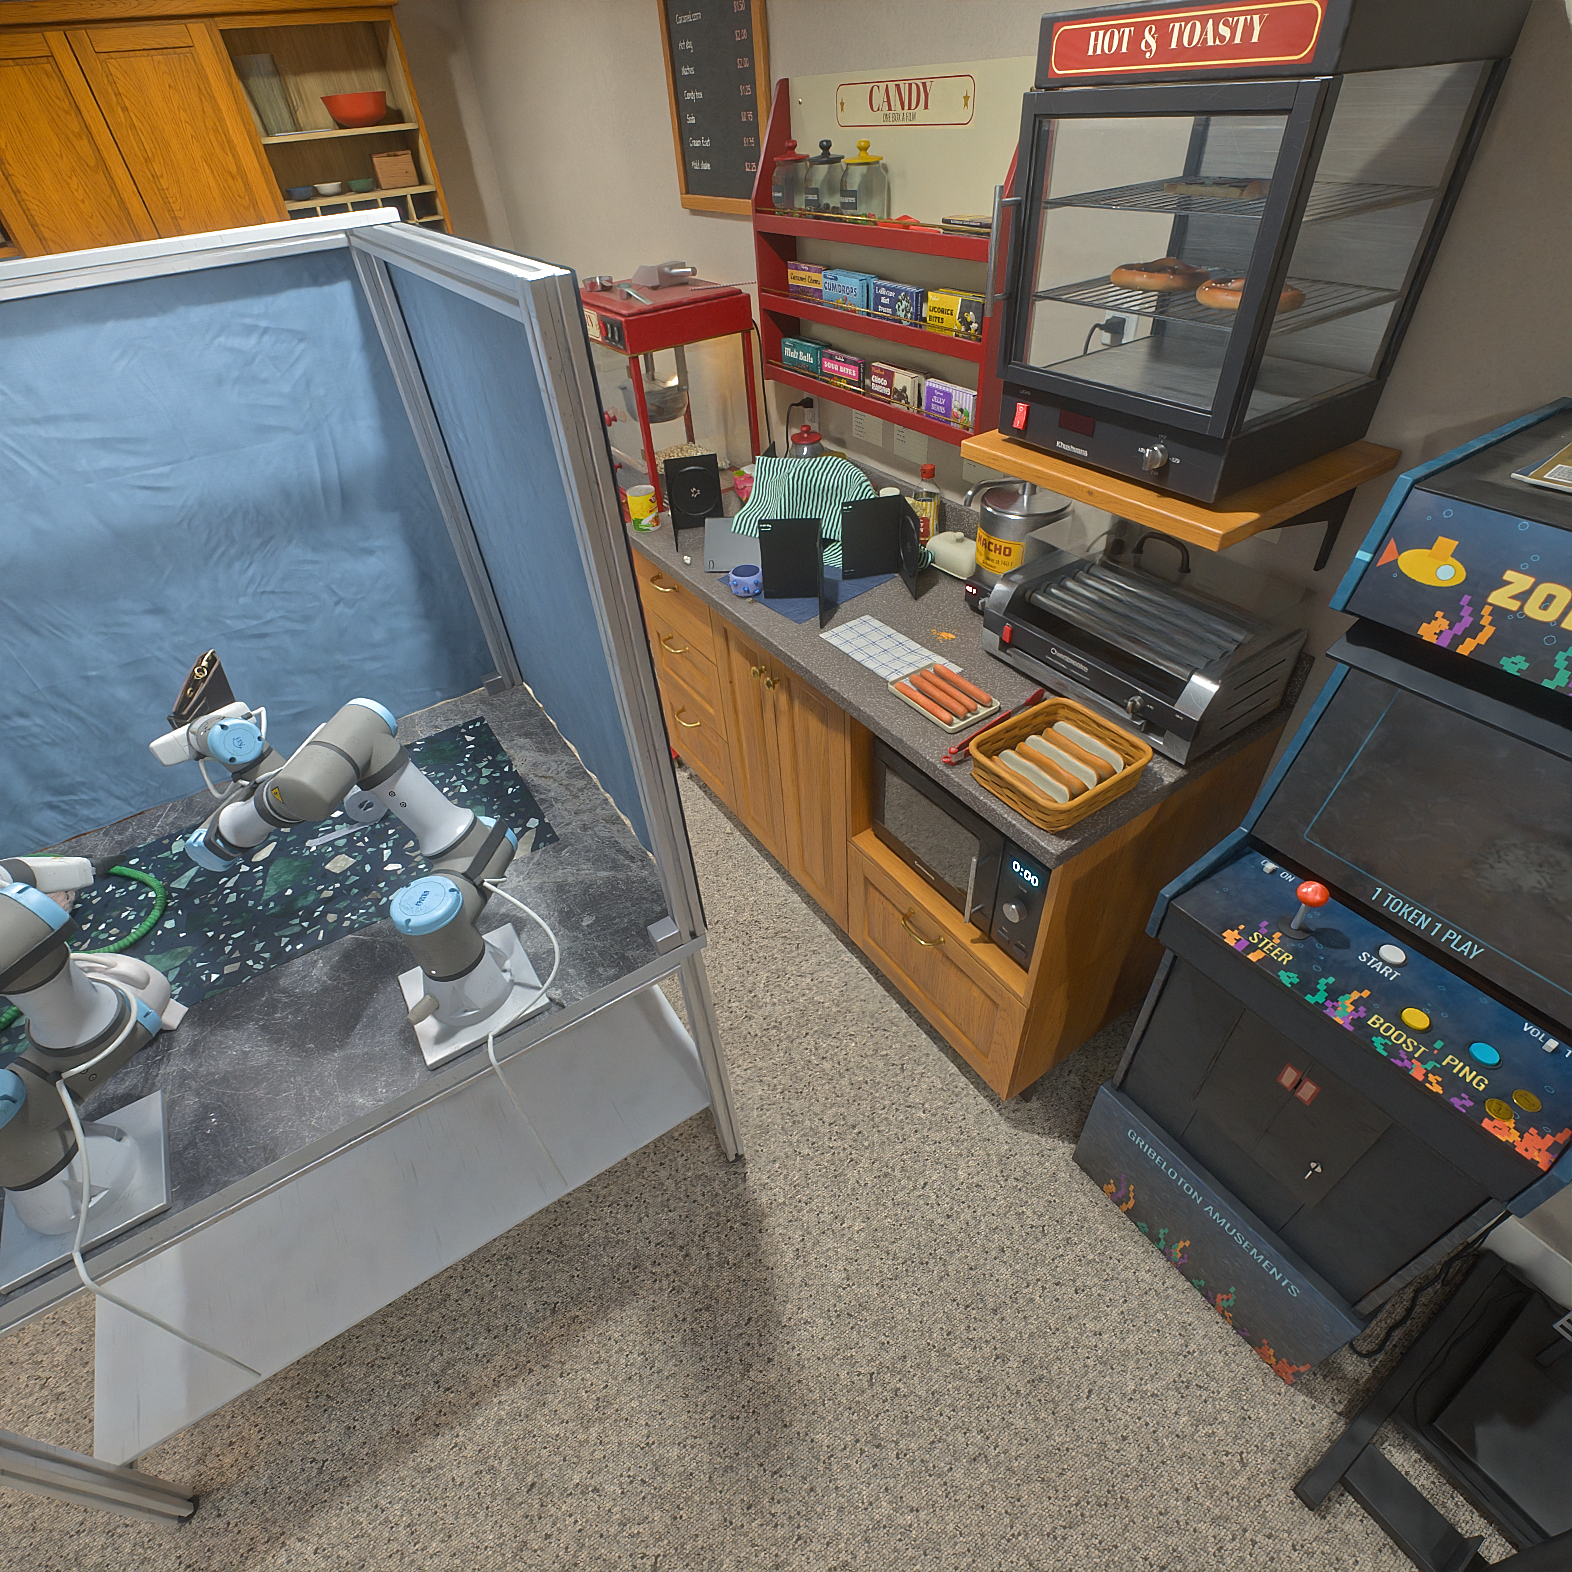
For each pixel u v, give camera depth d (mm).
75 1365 1579
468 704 1807
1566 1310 1435
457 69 3273
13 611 1320
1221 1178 1391
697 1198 1748
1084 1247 1624
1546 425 917
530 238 3508
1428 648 879
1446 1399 1365
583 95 2646
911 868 1775
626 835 1455
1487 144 953
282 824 1012
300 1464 1440
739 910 2349
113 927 1366
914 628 1726
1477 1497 1264
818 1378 1490
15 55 2439
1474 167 971
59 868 1082
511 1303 1617
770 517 1959
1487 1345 1413
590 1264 1662
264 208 2938
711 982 2168
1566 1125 835
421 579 1650
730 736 2248
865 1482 1373
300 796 960
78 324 1184
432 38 3182
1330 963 1002
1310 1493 1291
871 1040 2006
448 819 1129
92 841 1540
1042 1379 1465
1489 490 798
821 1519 1341
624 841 1444
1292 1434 1381
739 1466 1401
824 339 2118
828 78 1744
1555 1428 1290
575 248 3172
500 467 1206
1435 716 943
